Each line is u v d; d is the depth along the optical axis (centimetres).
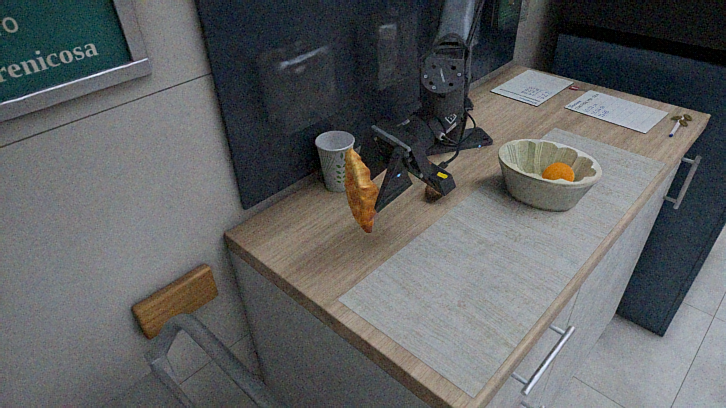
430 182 77.3
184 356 98.2
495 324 72.6
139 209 77.3
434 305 76.0
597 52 146.4
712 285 195.8
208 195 86.2
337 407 93.2
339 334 76.7
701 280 198.1
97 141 68.1
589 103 129.4
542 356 95.8
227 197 89.5
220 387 110.8
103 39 63.3
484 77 142.5
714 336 176.4
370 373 75.4
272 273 84.4
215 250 92.7
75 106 64.2
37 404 78.1
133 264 80.6
